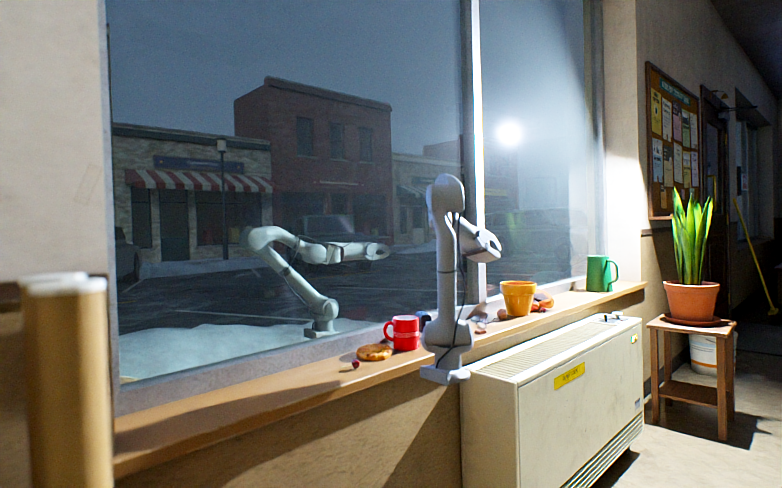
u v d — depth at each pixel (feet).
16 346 2.192
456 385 4.608
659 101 9.418
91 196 2.414
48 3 2.292
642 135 8.772
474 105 5.892
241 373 3.618
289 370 3.880
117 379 3.012
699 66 12.122
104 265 2.453
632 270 8.734
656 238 9.336
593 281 7.596
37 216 2.253
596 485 5.879
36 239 2.249
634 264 8.704
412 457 4.141
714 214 11.274
